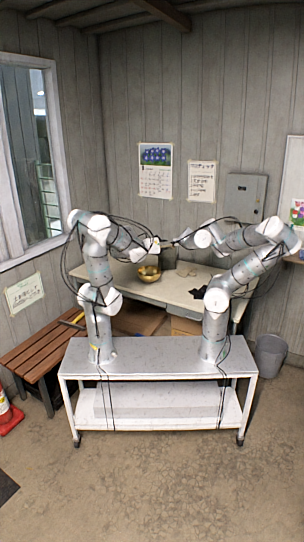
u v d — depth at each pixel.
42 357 1.852
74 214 1.205
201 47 1.757
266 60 1.610
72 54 1.913
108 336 1.482
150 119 2.132
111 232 1.296
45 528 1.276
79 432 1.808
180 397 1.677
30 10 1.491
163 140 2.145
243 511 1.340
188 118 1.989
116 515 1.351
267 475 1.506
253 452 1.643
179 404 1.632
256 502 1.376
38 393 1.980
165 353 1.570
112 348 1.541
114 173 2.474
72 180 2.182
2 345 1.909
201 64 1.801
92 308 1.362
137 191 2.429
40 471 1.562
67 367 1.490
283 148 1.759
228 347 1.599
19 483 1.489
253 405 1.959
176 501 1.412
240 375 1.441
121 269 2.310
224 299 1.326
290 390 2.055
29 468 1.575
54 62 1.787
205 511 1.356
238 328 2.426
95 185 2.423
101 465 1.606
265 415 1.877
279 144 1.762
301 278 2.003
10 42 1.507
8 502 1.385
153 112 2.100
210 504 1.387
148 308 2.772
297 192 1.798
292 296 2.085
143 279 2.068
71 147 2.108
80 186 2.272
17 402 2.020
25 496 1.424
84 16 1.606
